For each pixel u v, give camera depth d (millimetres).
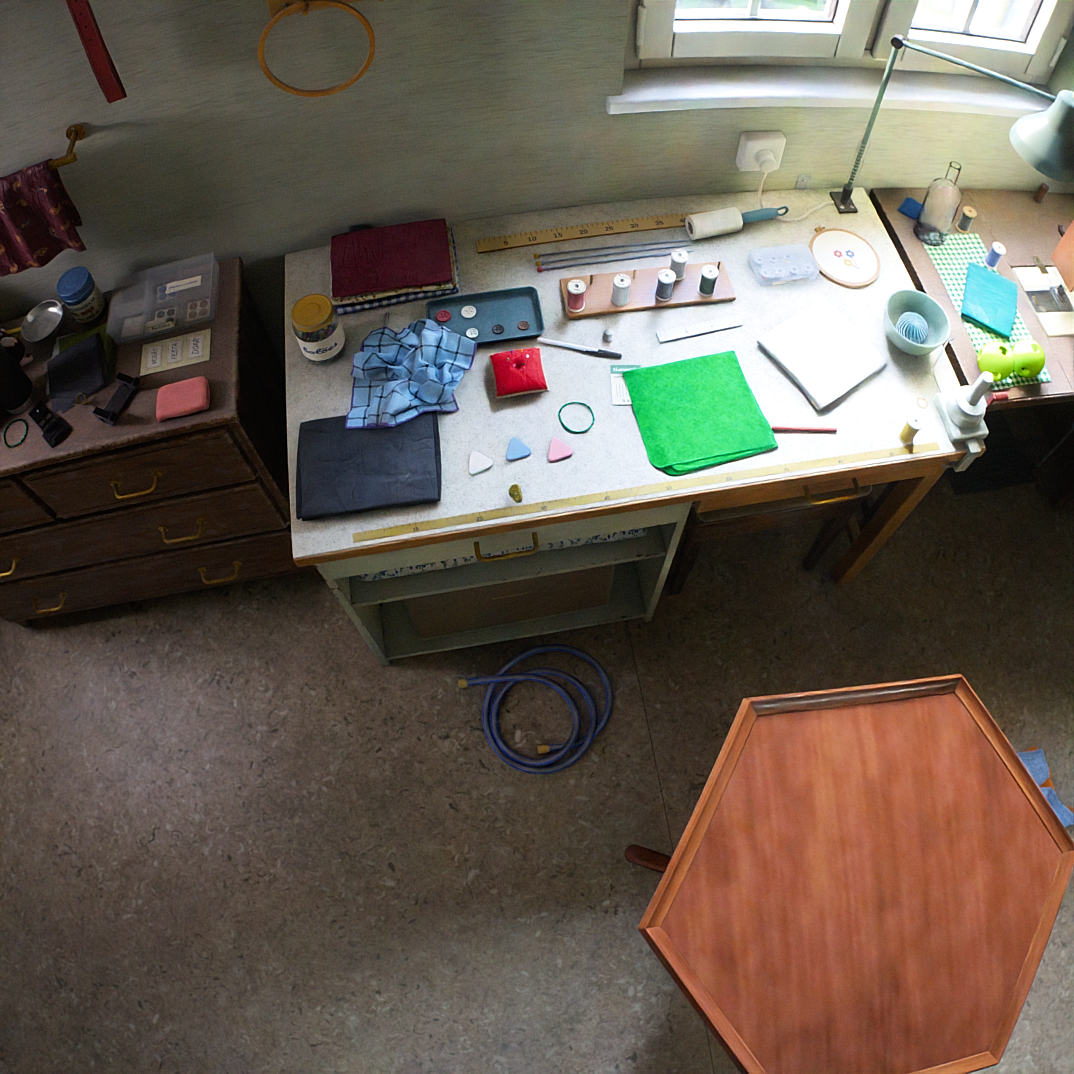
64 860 1832
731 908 1132
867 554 1898
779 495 1447
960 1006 1053
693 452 1361
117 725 1968
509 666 2009
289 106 1231
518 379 1389
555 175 1499
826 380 1403
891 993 1070
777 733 1227
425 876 1839
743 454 1362
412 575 1646
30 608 1912
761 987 1085
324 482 1338
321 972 1751
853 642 2030
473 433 1389
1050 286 1519
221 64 1116
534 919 1801
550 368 1434
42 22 931
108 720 1973
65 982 1711
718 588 2089
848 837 1164
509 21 1158
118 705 1988
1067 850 1129
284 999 1724
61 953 1739
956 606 2059
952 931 1099
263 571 1970
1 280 1392
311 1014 1712
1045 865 1127
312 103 1237
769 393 1413
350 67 1186
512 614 1939
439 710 1985
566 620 2002
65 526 1586
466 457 1372
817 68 1383
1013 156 1535
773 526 1781
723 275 1499
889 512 1711
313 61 1158
